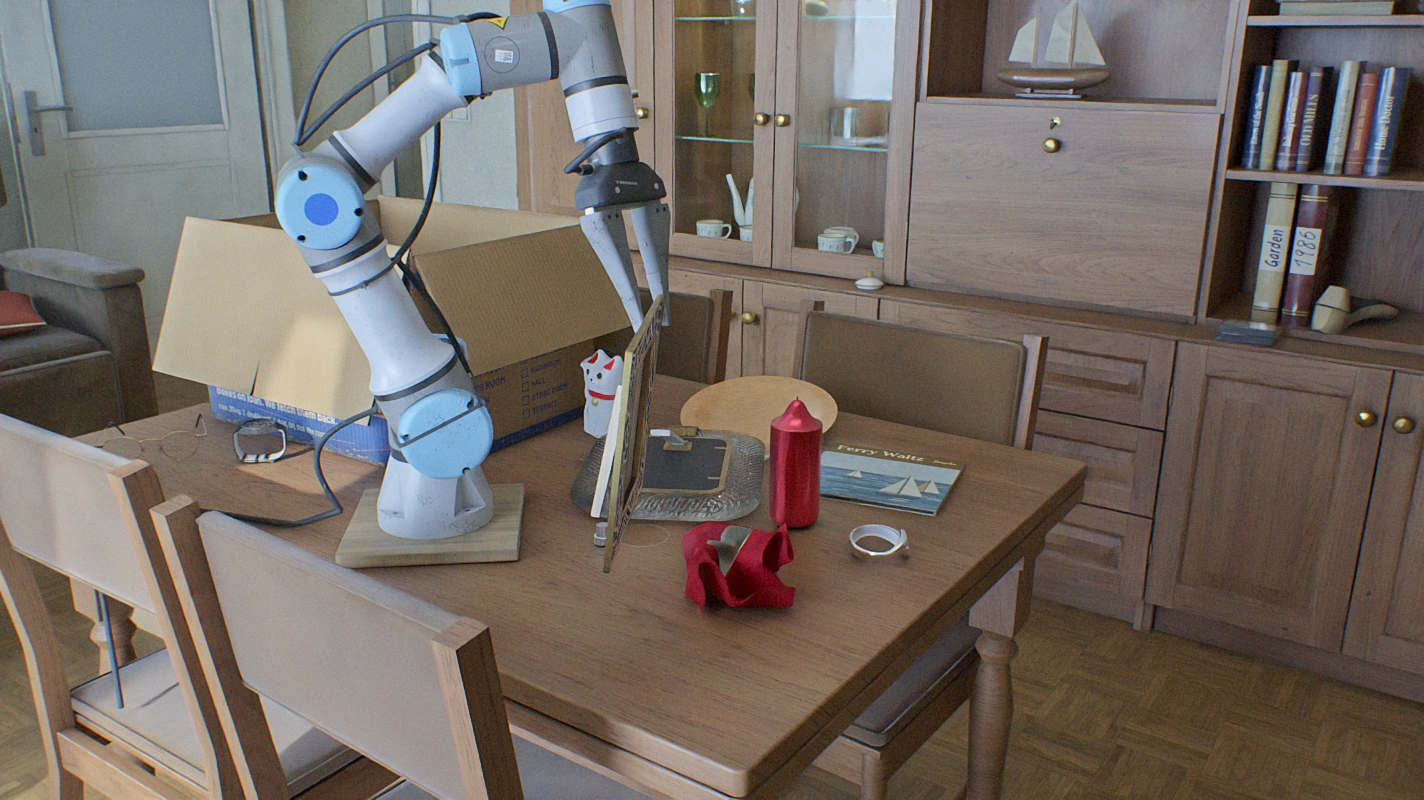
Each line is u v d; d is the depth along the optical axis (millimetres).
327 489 1268
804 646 1061
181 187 4578
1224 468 2414
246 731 1124
